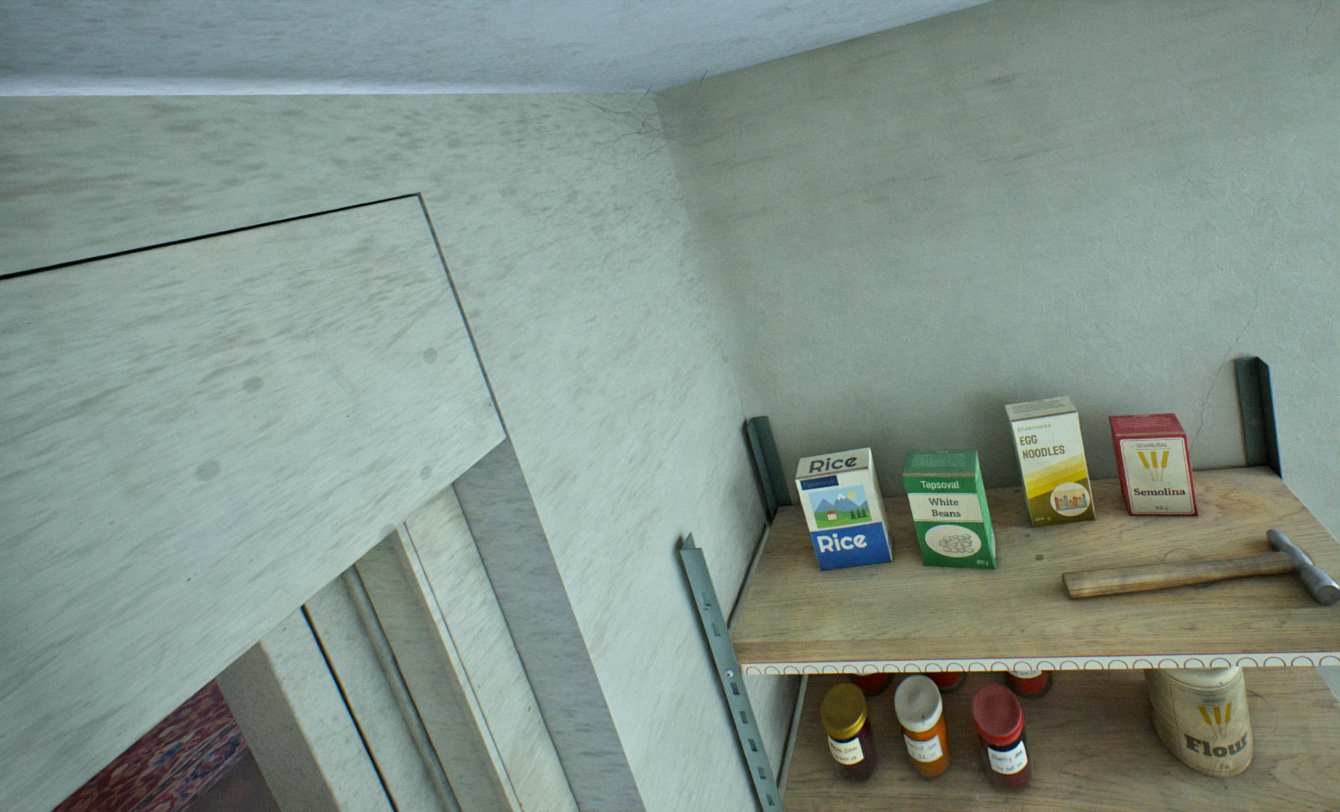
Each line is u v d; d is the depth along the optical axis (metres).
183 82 0.327
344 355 0.410
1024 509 0.909
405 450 0.438
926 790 0.824
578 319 0.657
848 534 0.865
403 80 0.449
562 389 0.611
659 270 0.853
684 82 0.913
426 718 0.555
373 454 0.416
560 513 0.574
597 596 0.600
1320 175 0.793
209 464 0.329
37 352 0.277
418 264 0.479
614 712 0.591
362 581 0.546
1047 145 0.850
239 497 0.339
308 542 0.367
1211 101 0.798
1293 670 0.863
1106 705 0.877
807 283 0.965
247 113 0.381
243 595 0.332
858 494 0.851
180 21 0.246
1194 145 0.814
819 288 0.963
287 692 0.488
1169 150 0.821
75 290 0.293
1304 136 0.787
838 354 0.982
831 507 0.859
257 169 0.380
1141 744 0.818
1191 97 0.802
